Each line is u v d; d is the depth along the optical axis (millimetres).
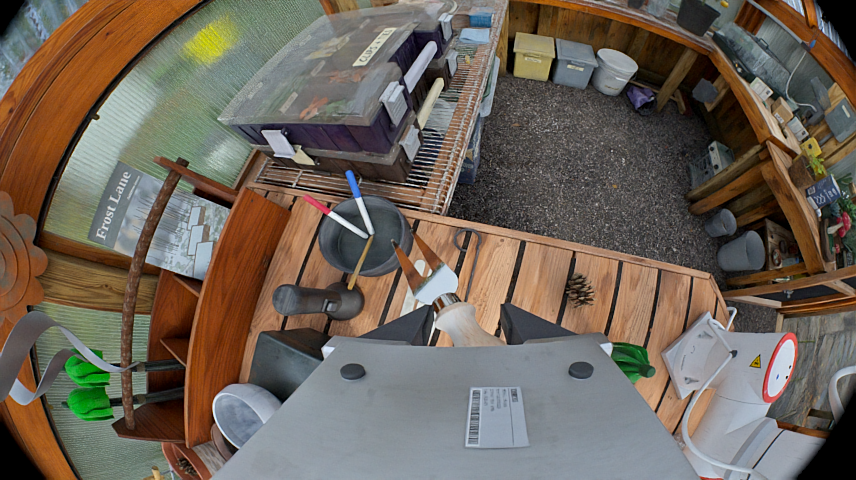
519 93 1534
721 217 927
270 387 293
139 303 343
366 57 353
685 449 135
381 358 64
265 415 217
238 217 402
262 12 445
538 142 1384
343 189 541
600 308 372
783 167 340
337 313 400
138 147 330
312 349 330
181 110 398
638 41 1078
